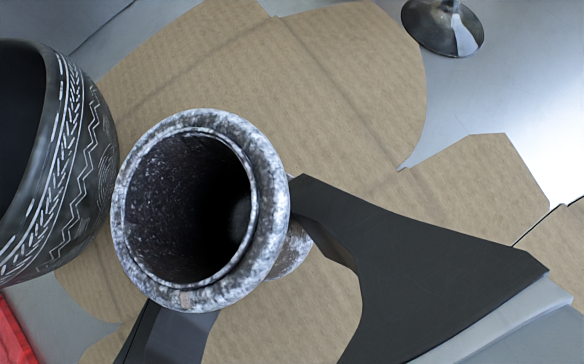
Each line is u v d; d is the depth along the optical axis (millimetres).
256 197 64
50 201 93
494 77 148
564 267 113
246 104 175
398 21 171
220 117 71
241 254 61
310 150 159
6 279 93
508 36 152
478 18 160
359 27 173
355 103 161
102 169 127
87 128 113
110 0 228
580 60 139
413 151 149
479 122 145
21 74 137
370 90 161
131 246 68
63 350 163
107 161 132
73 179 104
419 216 139
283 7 193
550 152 130
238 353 139
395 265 53
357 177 150
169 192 90
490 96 146
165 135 73
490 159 137
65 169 99
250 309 145
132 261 67
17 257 89
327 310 137
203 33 200
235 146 68
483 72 151
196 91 186
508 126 140
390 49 165
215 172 104
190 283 62
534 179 128
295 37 181
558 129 132
